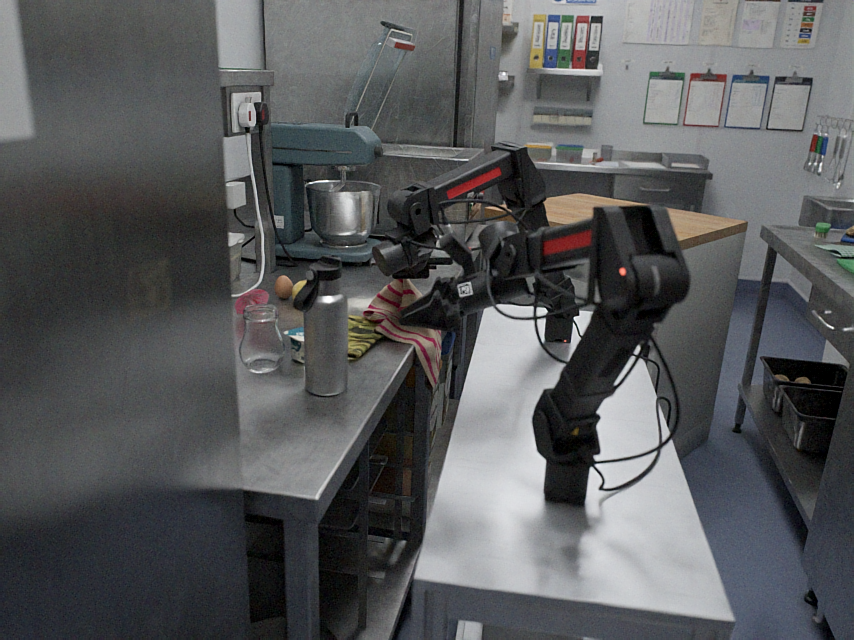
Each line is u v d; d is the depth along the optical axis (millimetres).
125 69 582
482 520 933
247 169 2587
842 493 1773
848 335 1961
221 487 834
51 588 556
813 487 2263
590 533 915
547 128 4991
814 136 4531
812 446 2457
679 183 4453
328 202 1933
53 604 560
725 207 4924
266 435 1054
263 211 1828
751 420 3196
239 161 2519
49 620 557
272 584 1743
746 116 4710
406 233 1304
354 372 1285
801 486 2266
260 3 2558
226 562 868
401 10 2455
